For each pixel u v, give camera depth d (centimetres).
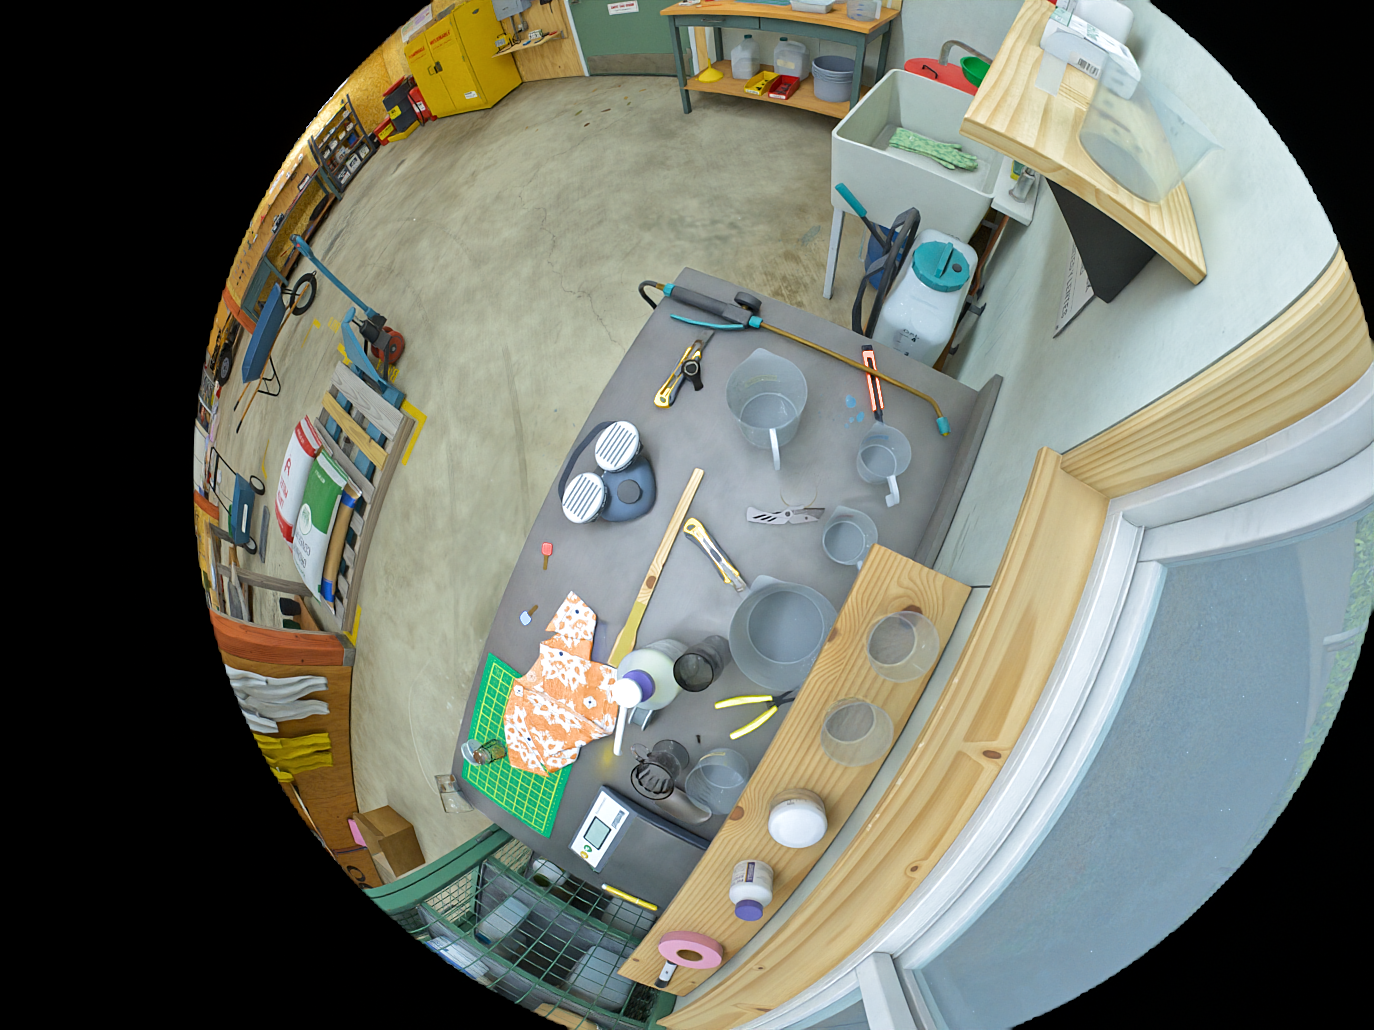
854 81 166.2
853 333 91.9
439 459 178.0
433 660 158.7
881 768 48.4
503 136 229.2
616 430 77.3
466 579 167.4
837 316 192.0
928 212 121.7
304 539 129.9
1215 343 20.8
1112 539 39.6
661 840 65.7
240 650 44.6
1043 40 27.4
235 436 181.3
